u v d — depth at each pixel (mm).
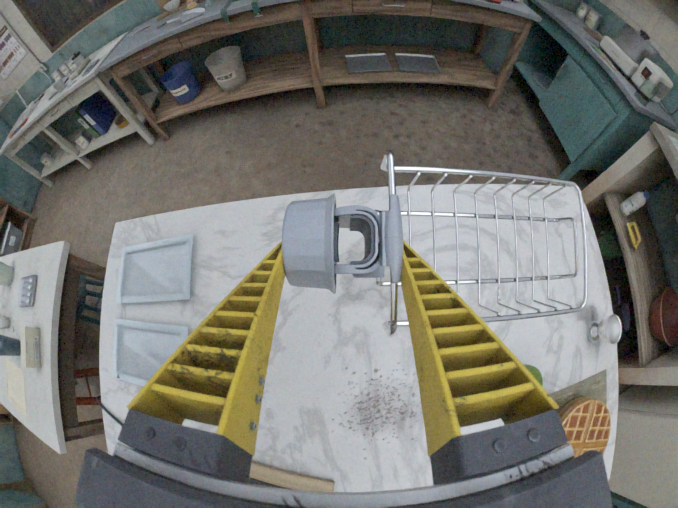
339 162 1525
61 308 606
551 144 1528
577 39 813
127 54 924
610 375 310
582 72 903
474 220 430
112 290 427
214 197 1507
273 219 451
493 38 1469
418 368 97
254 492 51
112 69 989
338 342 381
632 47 532
